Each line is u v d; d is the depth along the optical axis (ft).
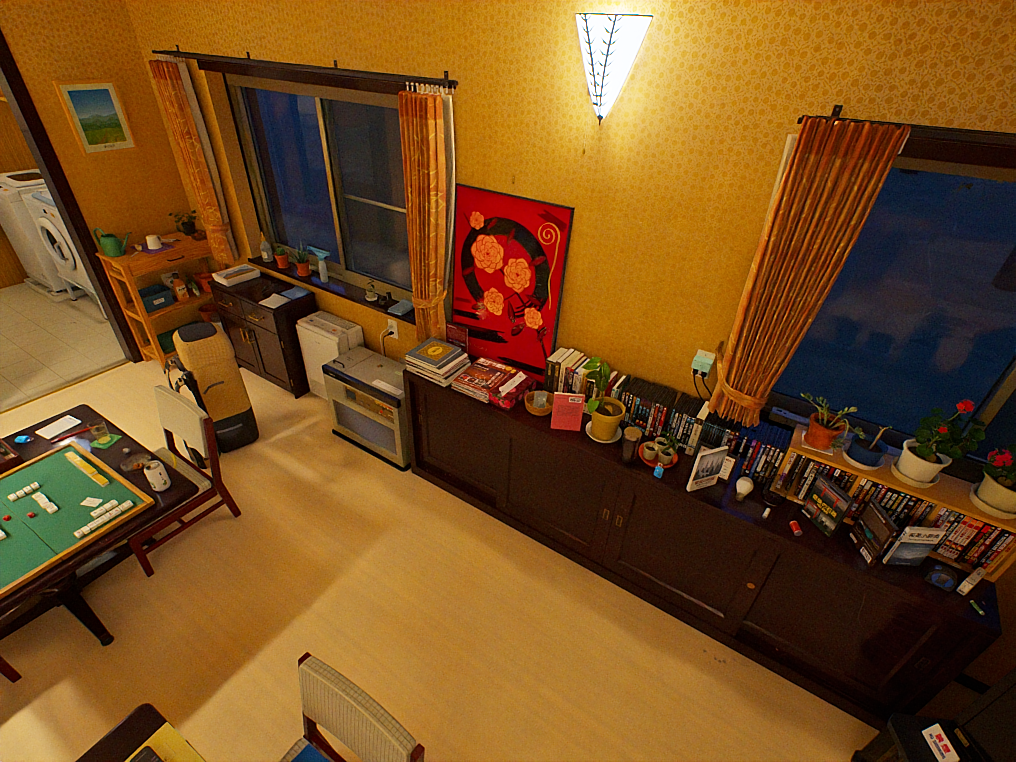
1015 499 5.197
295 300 10.796
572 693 6.761
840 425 6.048
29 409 11.185
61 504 6.610
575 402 7.173
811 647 6.692
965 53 4.377
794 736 6.443
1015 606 6.207
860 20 4.631
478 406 7.941
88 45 10.068
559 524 8.266
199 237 12.029
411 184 7.714
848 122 4.590
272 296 10.839
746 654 7.199
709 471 6.441
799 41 4.922
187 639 7.189
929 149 4.739
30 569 5.835
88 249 11.153
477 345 8.870
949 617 5.328
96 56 10.219
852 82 4.847
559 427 7.454
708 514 6.466
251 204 11.630
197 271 13.260
